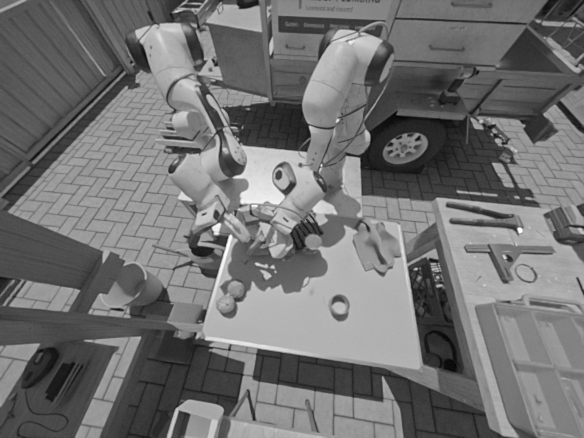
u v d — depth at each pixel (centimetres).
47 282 77.9
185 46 59.0
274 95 168.9
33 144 207.2
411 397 117.7
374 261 85.1
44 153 218.0
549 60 150.6
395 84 149.9
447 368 104.3
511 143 221.0
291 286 80.8
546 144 220.0
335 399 117.3
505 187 191.7
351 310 76.4
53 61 213.7
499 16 111.4
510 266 64.0
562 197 185.9
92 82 255.5
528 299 57.8
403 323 74.2
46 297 145.2
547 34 355.5
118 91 273.7
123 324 85.8
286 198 60.0
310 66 144.5
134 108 254.9
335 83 49.2
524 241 70.5
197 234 60.2
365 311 76.2
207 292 146.4
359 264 85.0
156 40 50.2
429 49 127.6
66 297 145.1
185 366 125.1
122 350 129.3
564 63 139.8
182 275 152.4
